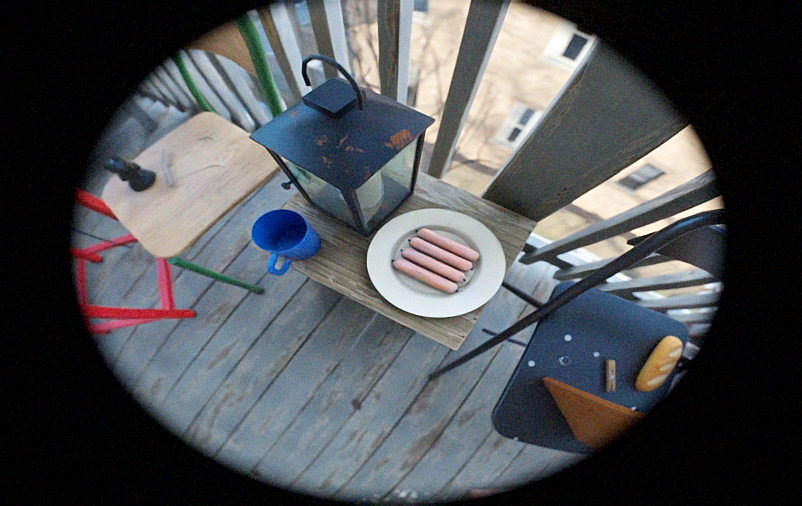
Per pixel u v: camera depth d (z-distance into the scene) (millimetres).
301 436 802
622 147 313
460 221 493
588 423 363
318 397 845
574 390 376
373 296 466
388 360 888
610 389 460
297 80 550
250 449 777
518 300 959
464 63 341
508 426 440
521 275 988
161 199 565
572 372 471
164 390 826
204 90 820
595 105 281
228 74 636
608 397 455
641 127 273
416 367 883
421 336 915
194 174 586
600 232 549
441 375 809
